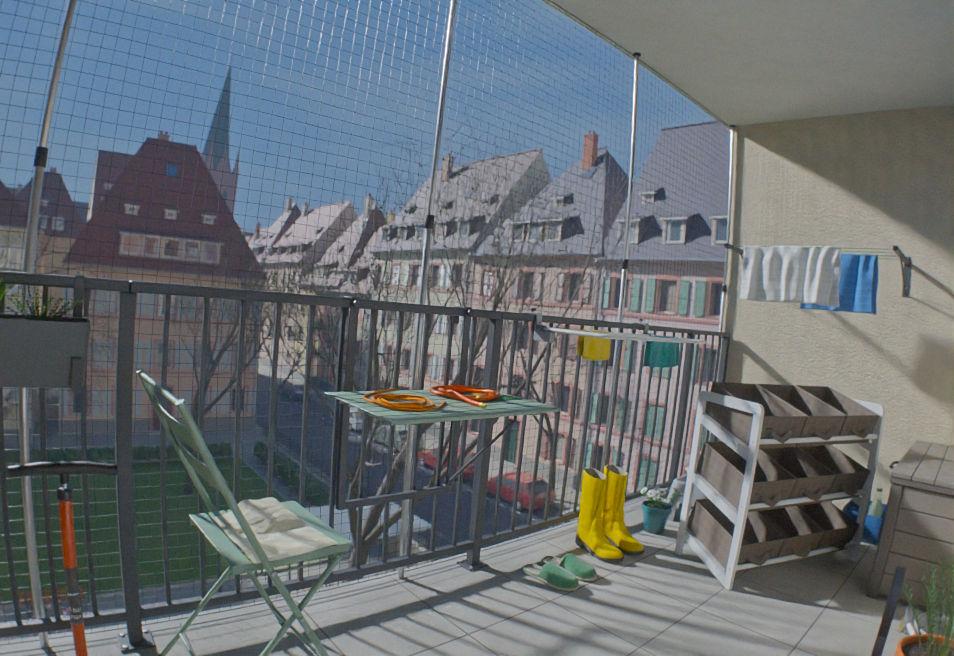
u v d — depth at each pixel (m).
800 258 2.752
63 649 1.203
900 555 1.834
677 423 3.215
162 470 1.372
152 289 1.306
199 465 1.086
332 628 1.601
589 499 2.418
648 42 2.575
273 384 1.577
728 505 2.118
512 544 2.434
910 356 2.667
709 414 2.333
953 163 2.482
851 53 2.250
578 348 2.269
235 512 1.032
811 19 2.056
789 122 3.239
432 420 1.440
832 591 1.979
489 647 1.593
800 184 3.193
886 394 2.760
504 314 2.132
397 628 1.652
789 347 3.233
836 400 2.500
